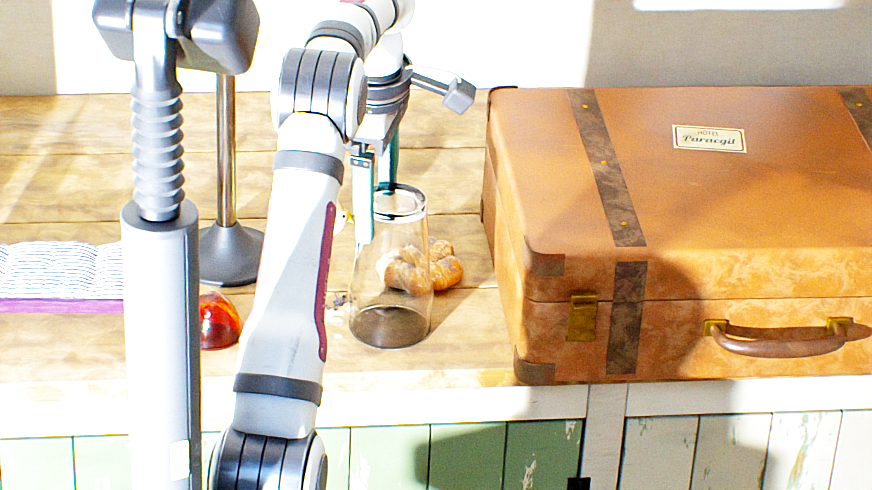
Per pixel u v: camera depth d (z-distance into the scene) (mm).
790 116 2291
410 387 2129
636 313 2077
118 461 2158
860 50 2681
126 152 2461
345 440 2179
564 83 2654
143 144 1396
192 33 1378
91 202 2362
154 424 1501
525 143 2212
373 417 2168
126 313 1468
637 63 2652
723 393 2207
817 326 2110
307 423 1641
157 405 1492
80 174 2413
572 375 2110
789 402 2224
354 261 2286
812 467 2274
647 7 2613
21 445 2132
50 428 2127
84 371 2092
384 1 1872
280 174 1664
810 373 2140
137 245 1427
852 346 2128
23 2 2508
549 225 2075
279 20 2561
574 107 2281
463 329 2187
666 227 2083
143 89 1378
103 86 2578
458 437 2195
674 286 2067
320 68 1667
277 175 1667
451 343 2164
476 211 2387
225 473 1624
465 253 2311
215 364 2113
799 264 2069
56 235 2300
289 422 1631
